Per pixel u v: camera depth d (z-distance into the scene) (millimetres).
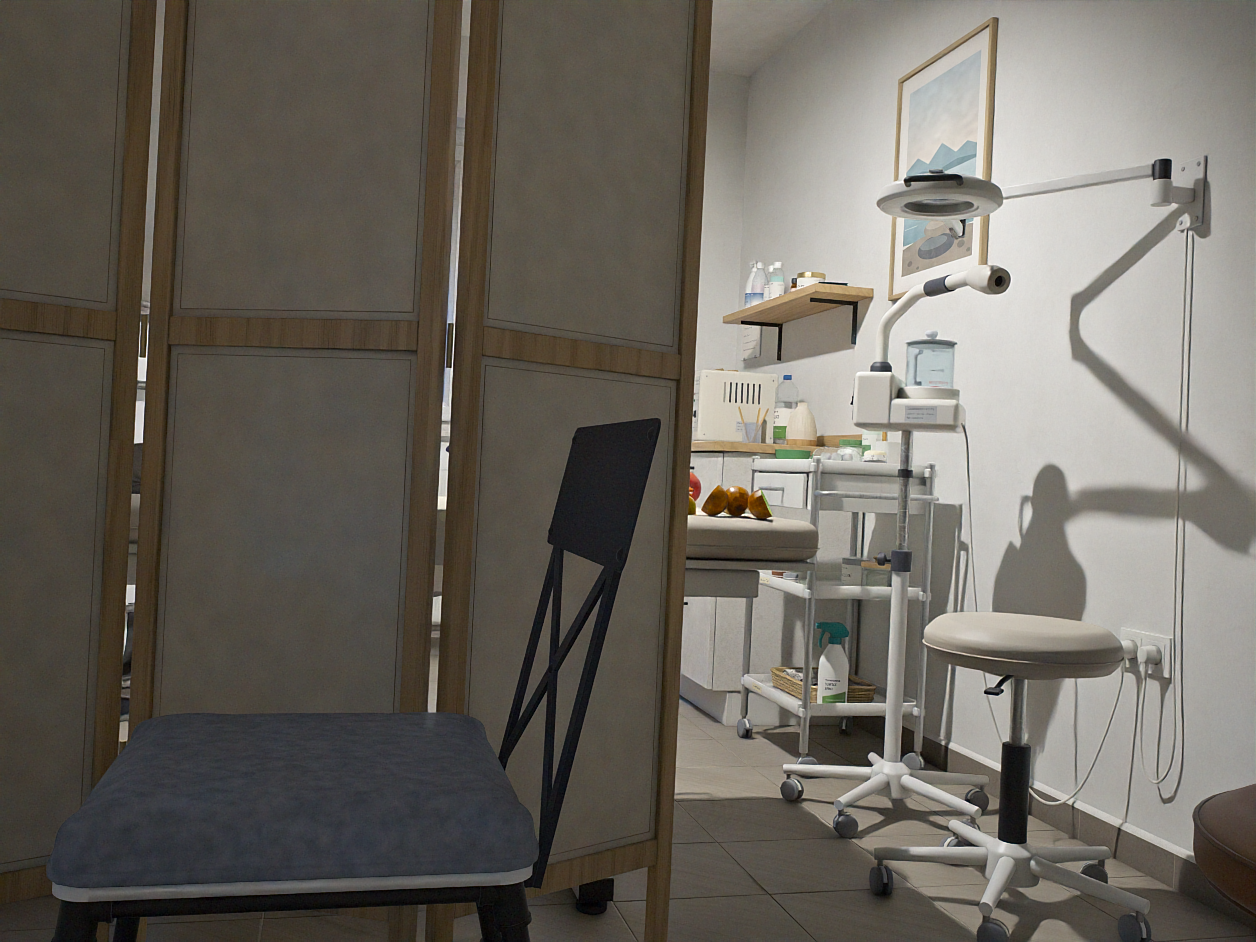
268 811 1006
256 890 981
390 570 1548
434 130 1533
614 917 2001
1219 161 2273
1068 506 2684
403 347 1540
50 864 965
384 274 1557
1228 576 2198
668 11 1785
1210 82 2307
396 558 1546
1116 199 2571
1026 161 2918
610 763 1747
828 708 3040
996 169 3051
